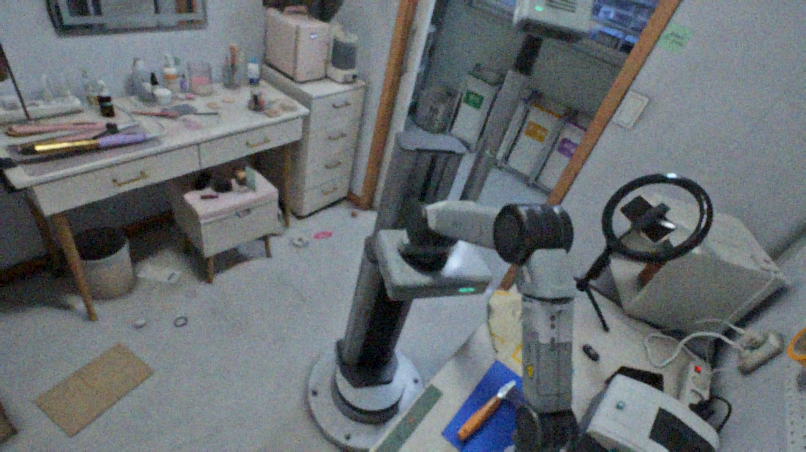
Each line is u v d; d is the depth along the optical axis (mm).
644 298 1270
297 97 1971
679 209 1317
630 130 1505
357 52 2153
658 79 1391
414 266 1050
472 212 774
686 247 1012
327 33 1913
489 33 3370
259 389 1613
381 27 1998
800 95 1194
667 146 1453
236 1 1814
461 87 3401
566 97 3197
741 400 1025
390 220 1136
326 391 1620
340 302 2028
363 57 2142
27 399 1407
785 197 1308
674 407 884
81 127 1332
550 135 3133
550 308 595
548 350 598
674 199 1367
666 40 1335
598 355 1153
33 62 1393
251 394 1592
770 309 1187
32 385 1443
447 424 911
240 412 1532
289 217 2306
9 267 1694
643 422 850
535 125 3158
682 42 1312
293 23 1804
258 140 1772
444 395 963
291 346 1786
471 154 3576
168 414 1472
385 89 2122
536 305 603
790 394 841
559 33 808
